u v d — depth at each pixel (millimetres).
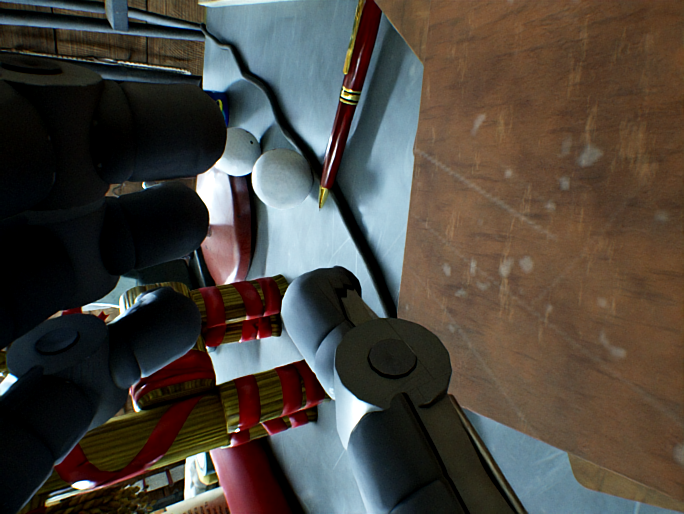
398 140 211
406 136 205
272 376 292
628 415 82
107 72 575
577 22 86
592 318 87
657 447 78
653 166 76
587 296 88
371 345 64
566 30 88
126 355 72
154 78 608
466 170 113
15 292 52
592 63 84
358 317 74
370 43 208
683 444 75
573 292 90
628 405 82
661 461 78
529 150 97
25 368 63
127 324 73
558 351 94
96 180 52
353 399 58
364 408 57
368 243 243
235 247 401
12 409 57
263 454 426
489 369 111
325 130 271
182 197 74
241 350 487
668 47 73
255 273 417
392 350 63
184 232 74
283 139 328
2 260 51
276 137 340
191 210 74
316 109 279
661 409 77
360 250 241
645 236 78
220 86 456
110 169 52
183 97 57
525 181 98
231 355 528
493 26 103
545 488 157
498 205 105
